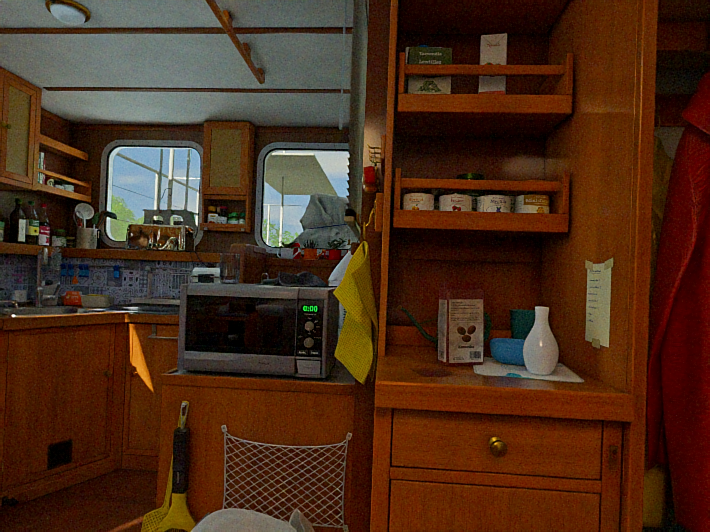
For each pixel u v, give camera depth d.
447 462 0.775
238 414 1.297
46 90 2.607
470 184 1.031
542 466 0.764
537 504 0.764
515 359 0.940
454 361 0.924
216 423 1.301
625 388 0.756
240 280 2.386
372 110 1.225
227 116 2.930
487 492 0.770
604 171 0.857
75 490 2.118
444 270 1.205
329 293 1.322
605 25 0.875
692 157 0.907
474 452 0.773
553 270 1.099
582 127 0.963
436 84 1.072
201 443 1.303
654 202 1.064
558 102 1.003
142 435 2.359
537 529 0.763
